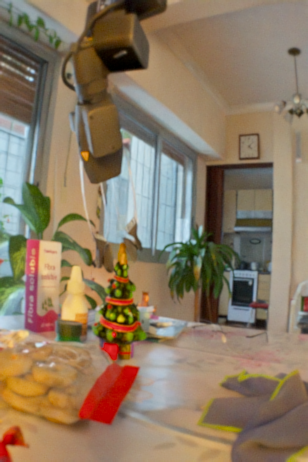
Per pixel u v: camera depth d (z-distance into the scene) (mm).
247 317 6392
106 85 430
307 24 2485
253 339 750
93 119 411
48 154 2217
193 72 3541
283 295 3855
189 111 3477
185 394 401
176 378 462
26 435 253
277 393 314
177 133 3693
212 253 3028
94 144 425
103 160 467
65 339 500
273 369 510
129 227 546
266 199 6653
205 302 4421
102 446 259
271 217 6569
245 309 6398
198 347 660
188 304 4151
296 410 263
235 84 3785
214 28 2829
